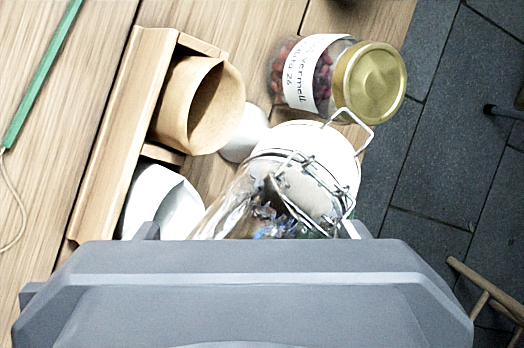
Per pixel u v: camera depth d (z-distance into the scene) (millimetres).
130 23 451
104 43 444
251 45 508
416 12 1585
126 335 128
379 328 130
